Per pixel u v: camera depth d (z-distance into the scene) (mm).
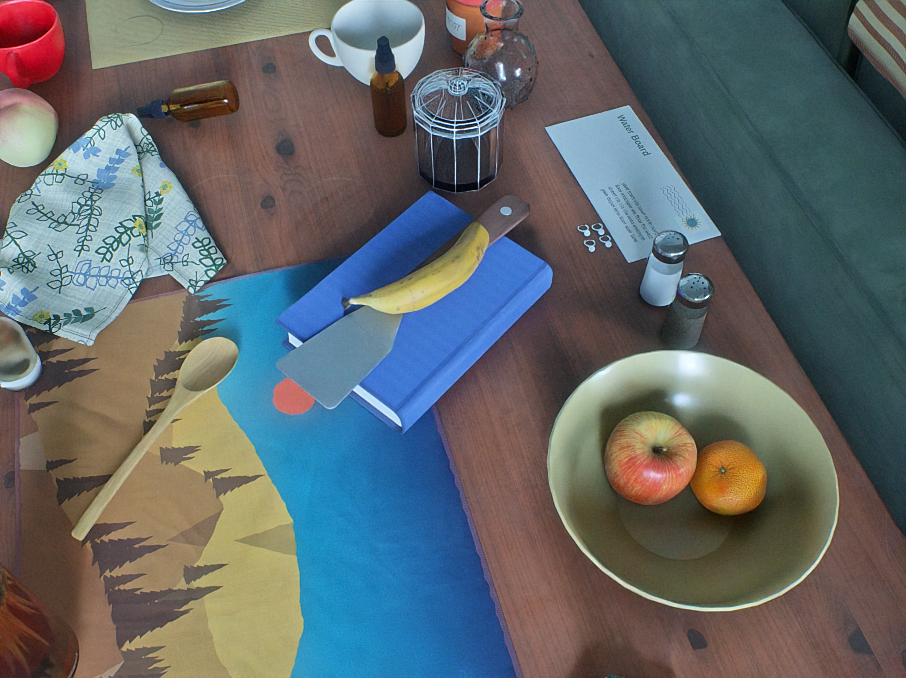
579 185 999
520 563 749
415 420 812
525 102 1078
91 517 763
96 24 1168
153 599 733
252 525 770
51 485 793
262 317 896
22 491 790
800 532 720
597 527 746
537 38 1148
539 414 831
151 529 768
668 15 1130
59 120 1067
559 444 742
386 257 886
